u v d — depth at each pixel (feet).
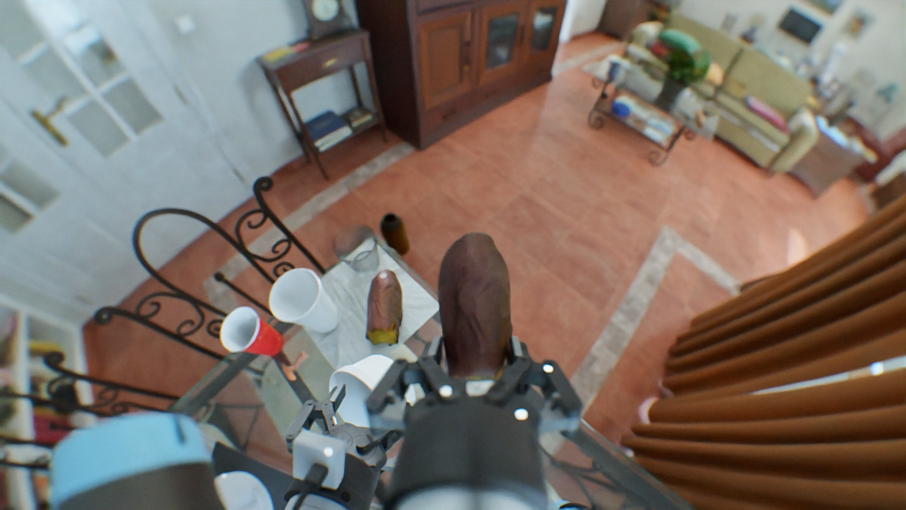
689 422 2.789
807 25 9.857
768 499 1.332
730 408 2.215
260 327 1.380
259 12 3.330
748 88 6.878
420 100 5.237
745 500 1.512
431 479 0.286
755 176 7.010
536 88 8.120
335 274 1.921
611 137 7.061
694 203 6.040
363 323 1.761
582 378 3.953
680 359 3.671
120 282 3.700
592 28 11.676
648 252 5.192
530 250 5.044
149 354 3.484
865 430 0.897
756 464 1.499
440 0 3.963
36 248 2.210
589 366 4.048
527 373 0.654
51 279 2.548
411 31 4.021
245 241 4.782
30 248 2.126
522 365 0.665
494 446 0.336
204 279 4.308
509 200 5.615
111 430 0.187
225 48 3.300
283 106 4.559
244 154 4.684
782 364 2.088
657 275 4.935
